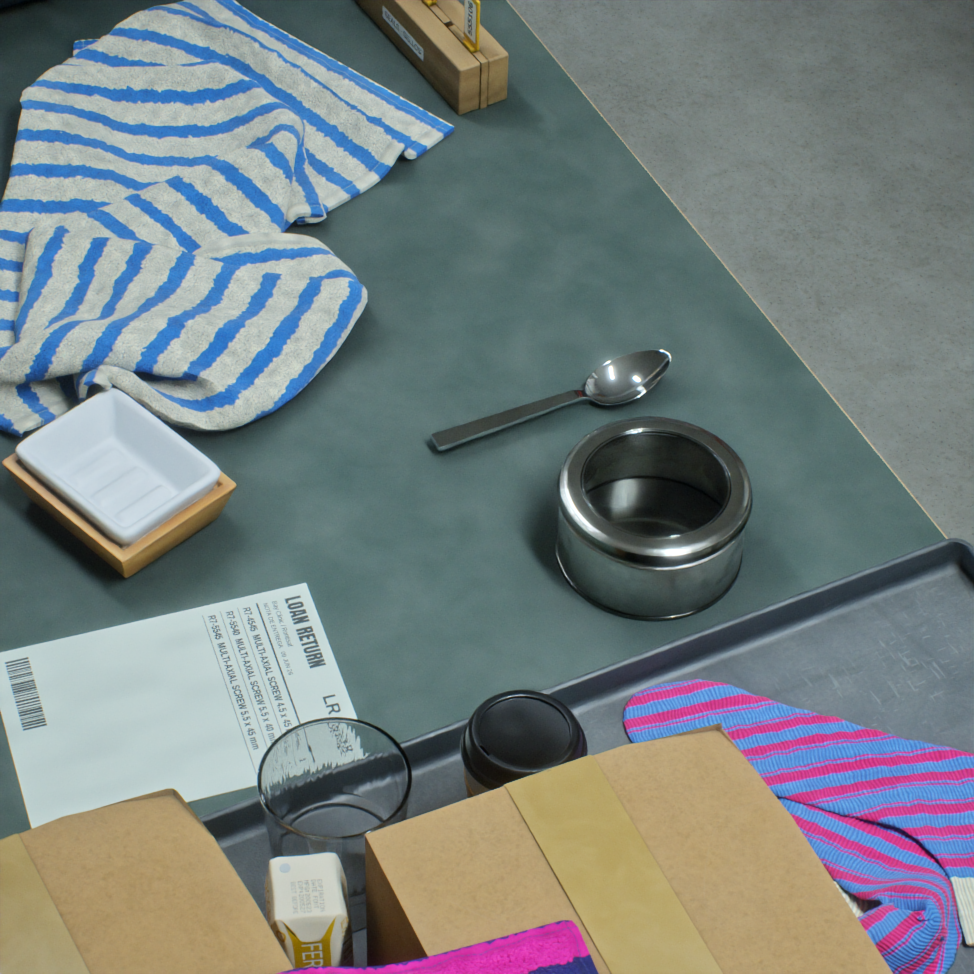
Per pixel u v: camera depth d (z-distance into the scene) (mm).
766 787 1337
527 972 1252
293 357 1848
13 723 1652
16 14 2150
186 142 2033
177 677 1680
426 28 2075
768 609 1573
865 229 3214
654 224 1991
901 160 3305
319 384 1865
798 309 3113
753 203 3241
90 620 1712
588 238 1979
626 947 1267
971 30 3495
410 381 1870
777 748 1522
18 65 2104
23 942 1235
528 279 1946
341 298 1877
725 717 1538
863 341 3078
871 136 3336
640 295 1937
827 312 3110
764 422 1851
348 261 1954
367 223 1984
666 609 1718
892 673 1570
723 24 3487
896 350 3070
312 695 1674
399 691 1679
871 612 1602
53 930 1241
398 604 1729
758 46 3456
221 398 1812
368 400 1856
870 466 1825
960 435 2978
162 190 1963
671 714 1539
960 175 3289
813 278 3150
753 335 1911
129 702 1666
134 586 1733
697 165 3287
